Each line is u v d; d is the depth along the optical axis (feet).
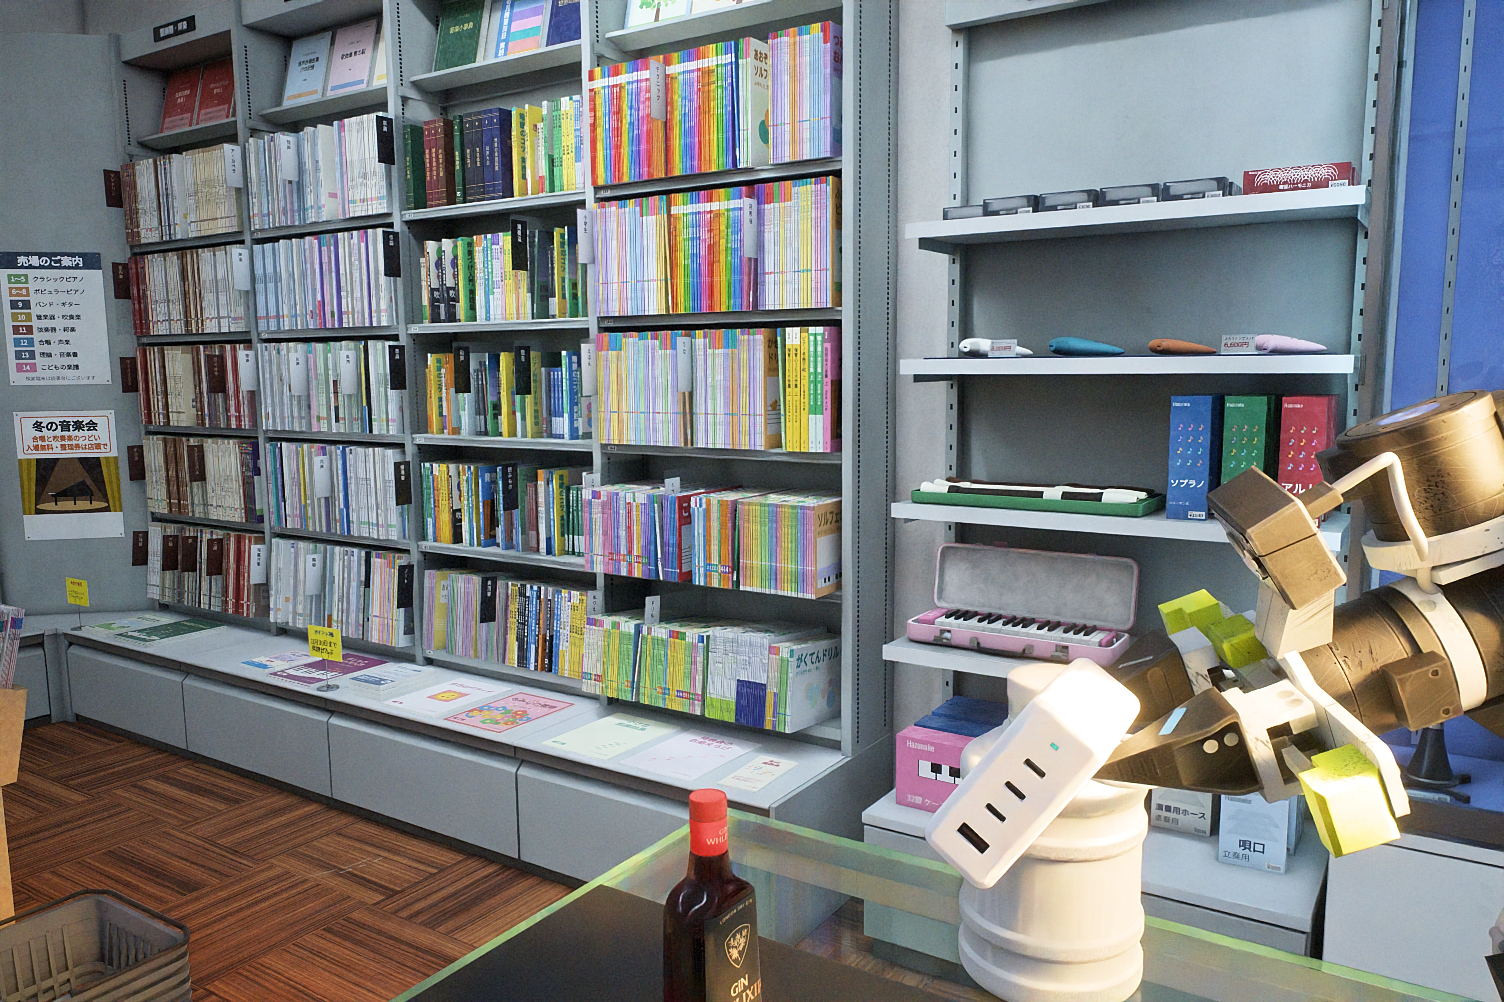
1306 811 7.870
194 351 13.569
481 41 11.068
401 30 11.195
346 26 12.472
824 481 9.730
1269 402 6.911
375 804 10.764
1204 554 8.050
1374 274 5.911
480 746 9.823
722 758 9.053
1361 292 7.201
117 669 13.252
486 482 11.316
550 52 10.274
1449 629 1.404
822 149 8.536
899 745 8.141
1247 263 7.671
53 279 14.182
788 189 8.734
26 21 14.982
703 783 8.555
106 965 6.820
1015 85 8.413
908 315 9.196
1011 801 1.393
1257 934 6.637
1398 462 1.404
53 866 9.965
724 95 8.961
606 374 9.983
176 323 13.705
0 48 13.744
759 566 9.005
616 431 10.000
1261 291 7.643
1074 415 8.455
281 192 12.269
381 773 10.655
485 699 10.708
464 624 11.533
